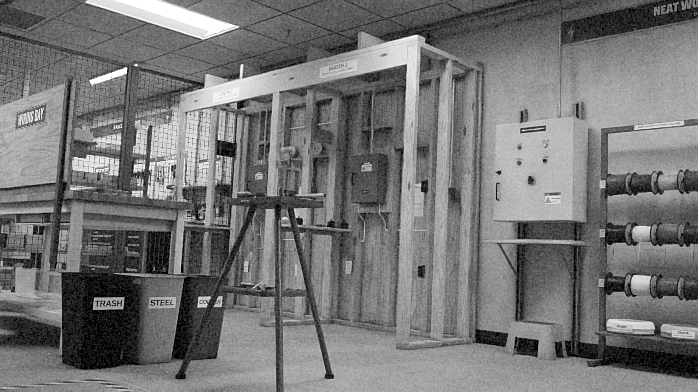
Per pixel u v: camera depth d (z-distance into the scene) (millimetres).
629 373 3903
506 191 4742
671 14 4317
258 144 7079
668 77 4302
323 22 5808
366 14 5568
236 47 6632
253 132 7309
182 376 3111
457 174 5366
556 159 4498
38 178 3905
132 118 6518
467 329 5023
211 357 3744
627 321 4050
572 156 4420
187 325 3660
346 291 6090
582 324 4536
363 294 5942
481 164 5234
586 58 4710
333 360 3899
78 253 3617
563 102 4800
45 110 3935
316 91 6676
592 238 4549
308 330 5405
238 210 7197
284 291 2941
